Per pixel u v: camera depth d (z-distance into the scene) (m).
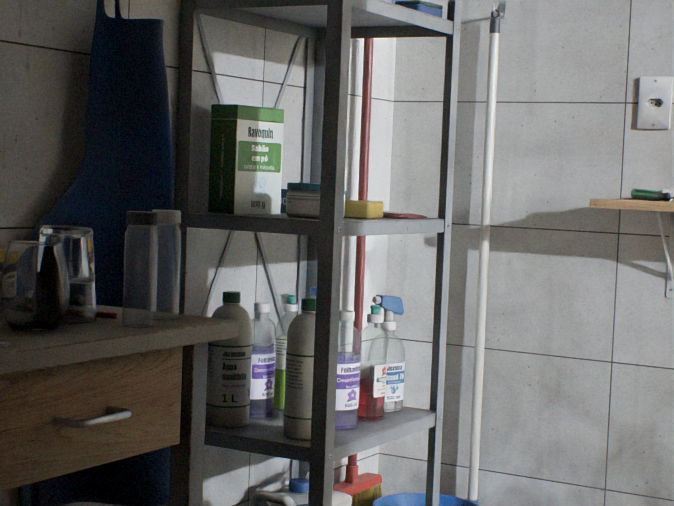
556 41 3.002
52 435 1.506
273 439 2.370
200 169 2.523
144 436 1.660
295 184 2.367
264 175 2.513
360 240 3.016
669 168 2.880
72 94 2.186
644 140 2.906
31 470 1.479
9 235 2.077
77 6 2.183
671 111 2.871
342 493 2.739
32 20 2.092
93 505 2.304
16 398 1.450
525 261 3.058
